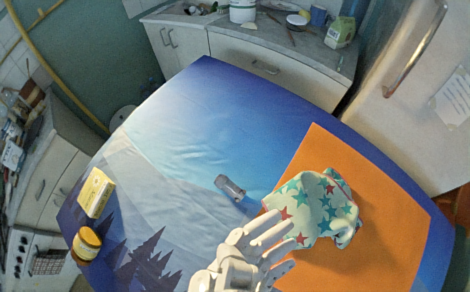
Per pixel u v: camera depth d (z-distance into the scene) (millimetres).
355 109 403
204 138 360
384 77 267
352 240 248
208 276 83
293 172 319
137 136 368
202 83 439
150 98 424
